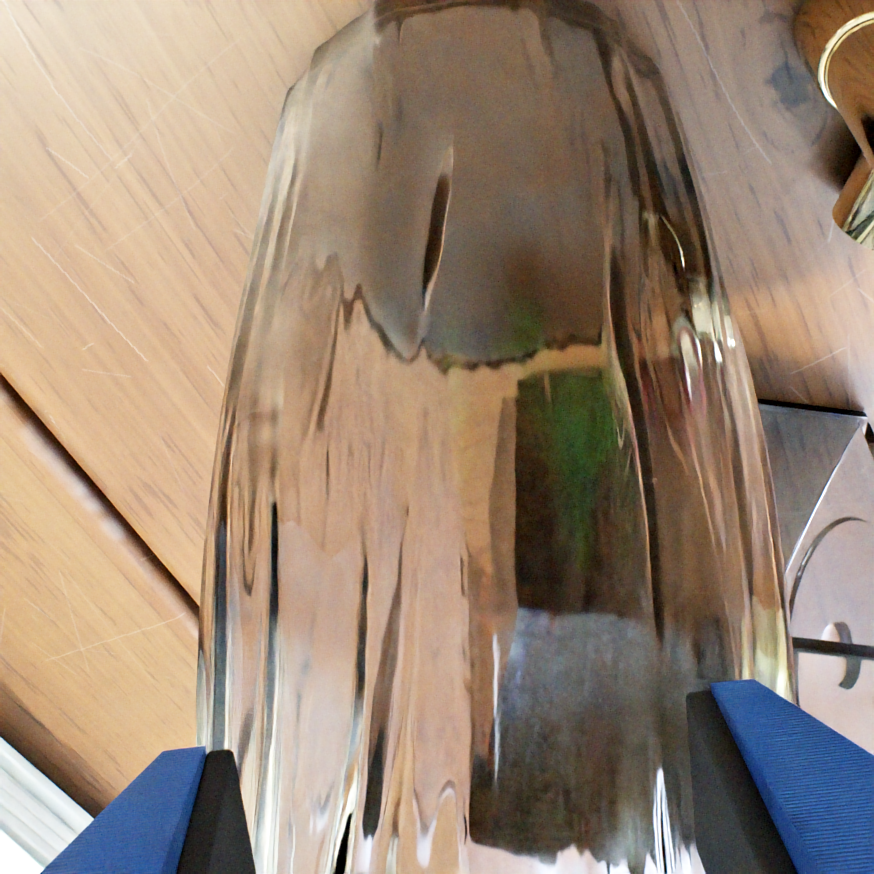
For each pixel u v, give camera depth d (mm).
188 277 265
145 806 85
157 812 84
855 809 74
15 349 277
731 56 235
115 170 251
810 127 243
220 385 282
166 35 234
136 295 268
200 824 84
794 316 269
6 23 233
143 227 258
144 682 342
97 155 249
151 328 273
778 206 253
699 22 231
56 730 355
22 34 235
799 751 81
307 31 233
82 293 268
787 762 80
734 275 263
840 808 74
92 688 344
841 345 273
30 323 273
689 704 91
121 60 237
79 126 245
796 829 72
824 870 68
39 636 332
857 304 267
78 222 258
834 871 68
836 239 258
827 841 71
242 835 92
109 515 309
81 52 236
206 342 275
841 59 208
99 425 289
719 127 244
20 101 242
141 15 232
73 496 303
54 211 256
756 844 76
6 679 342
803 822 73
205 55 236
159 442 292
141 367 279
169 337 274
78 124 245
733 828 81
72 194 254
